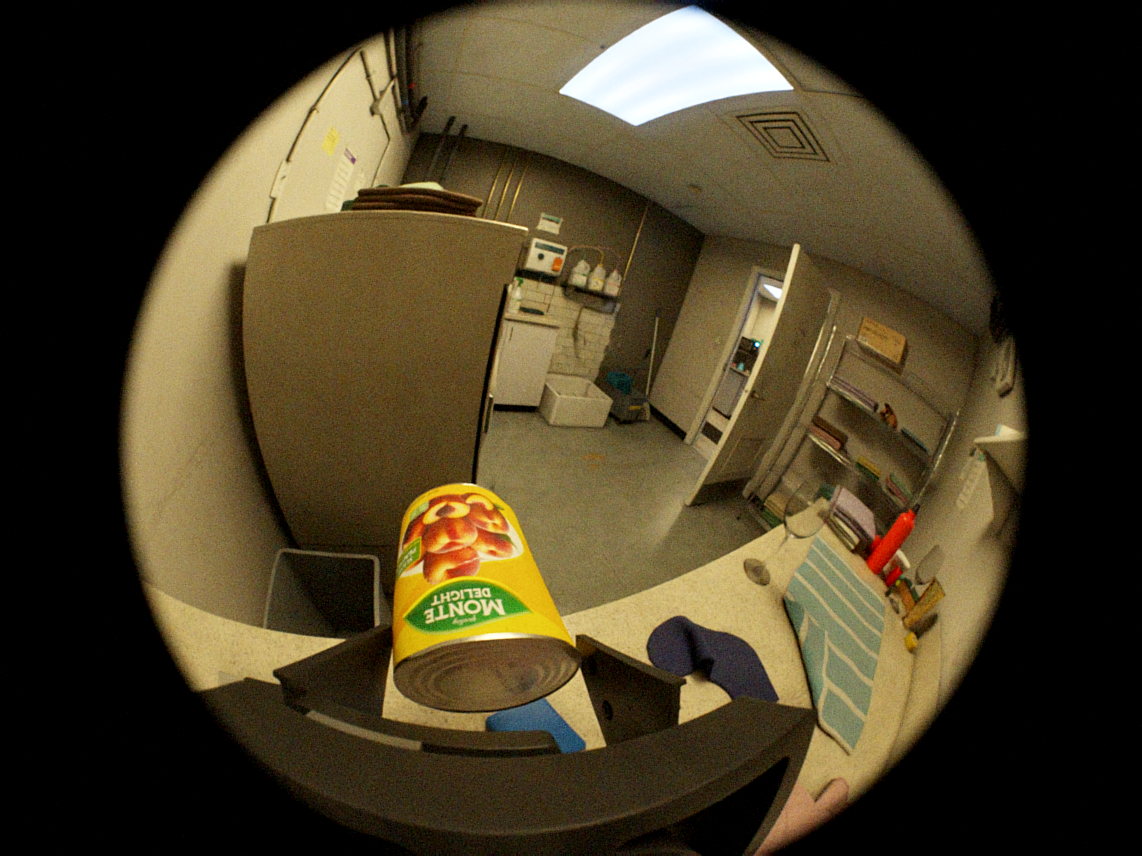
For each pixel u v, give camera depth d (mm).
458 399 691
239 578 307
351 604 695
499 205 1905
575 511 1837
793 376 1921
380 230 390
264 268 276
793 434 2157
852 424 1625
